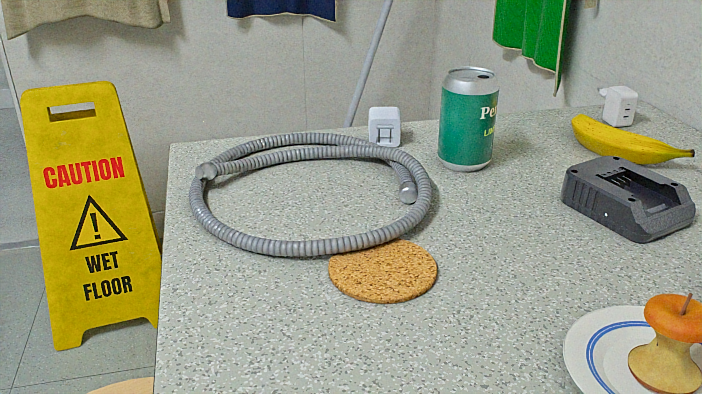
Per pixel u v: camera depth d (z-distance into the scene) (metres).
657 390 0.433
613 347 0.481
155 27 1.642
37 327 1.634
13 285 1.795
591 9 1.113
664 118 0.912
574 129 0.832
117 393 0.821
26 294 1.758
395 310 0.529
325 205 0.689
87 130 1.476
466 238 0.628
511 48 1.374
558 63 1.134
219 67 1.812
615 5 1.047
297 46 1.835
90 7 1.587
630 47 1.021
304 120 1.947
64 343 1.551
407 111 2.011
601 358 0.469
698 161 0.783
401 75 1.949
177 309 0.531
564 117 0.917
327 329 0.508
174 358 0.480
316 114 1.947
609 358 0.470
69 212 1.497
